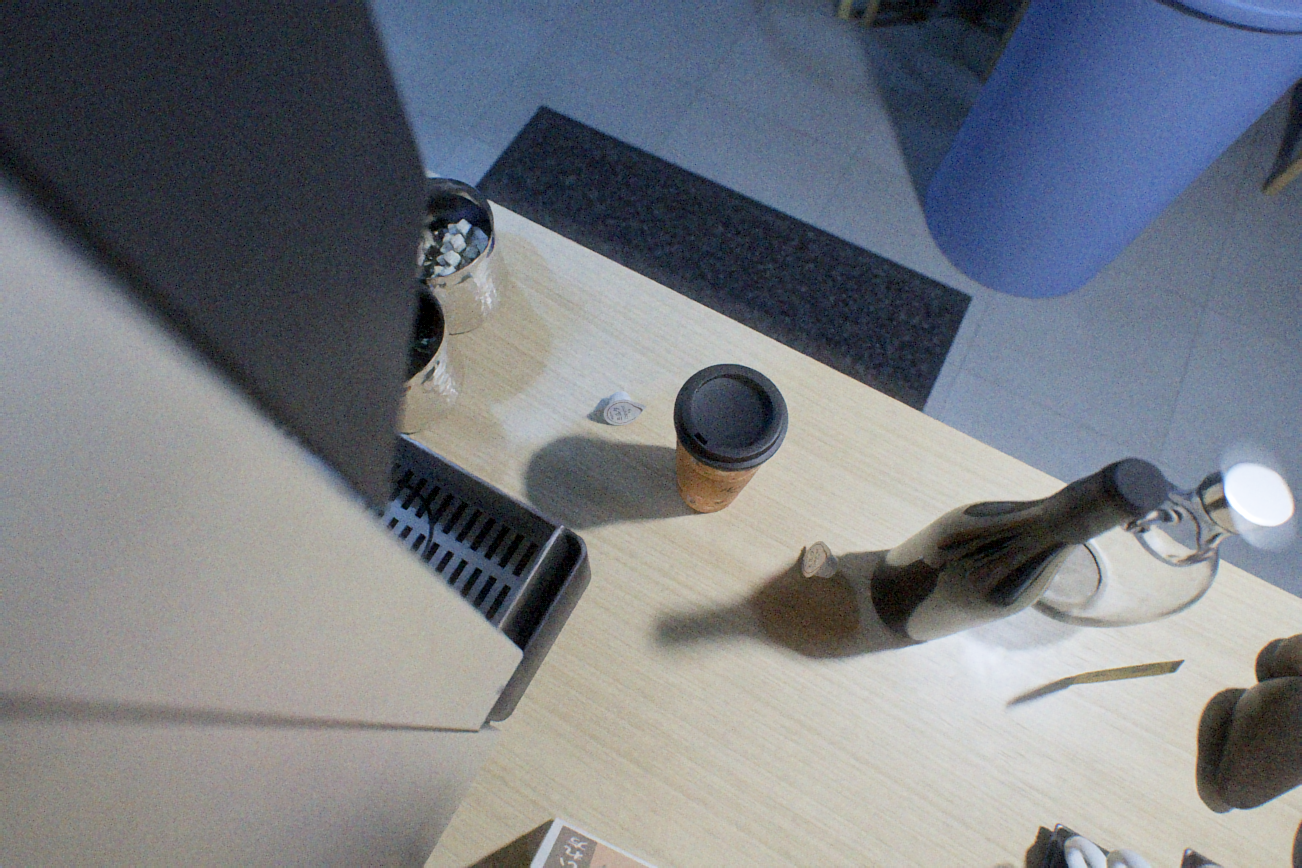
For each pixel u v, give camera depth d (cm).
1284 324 173.9
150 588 11.4
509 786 56.8
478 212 69.3
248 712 16.3
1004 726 59.3
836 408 70.1
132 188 8.8
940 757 58.2
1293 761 53.6
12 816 11.1
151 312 16.6
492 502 48.9
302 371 13.5
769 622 62.1
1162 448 160.6
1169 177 137.8
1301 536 153.4
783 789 57.1
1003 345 170.0
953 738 58.8
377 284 17.7
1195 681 60.9
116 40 8.5
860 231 181.9
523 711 58.9
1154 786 57.8
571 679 60.0
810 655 61.1
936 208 177.4
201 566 12.3
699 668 60.5
